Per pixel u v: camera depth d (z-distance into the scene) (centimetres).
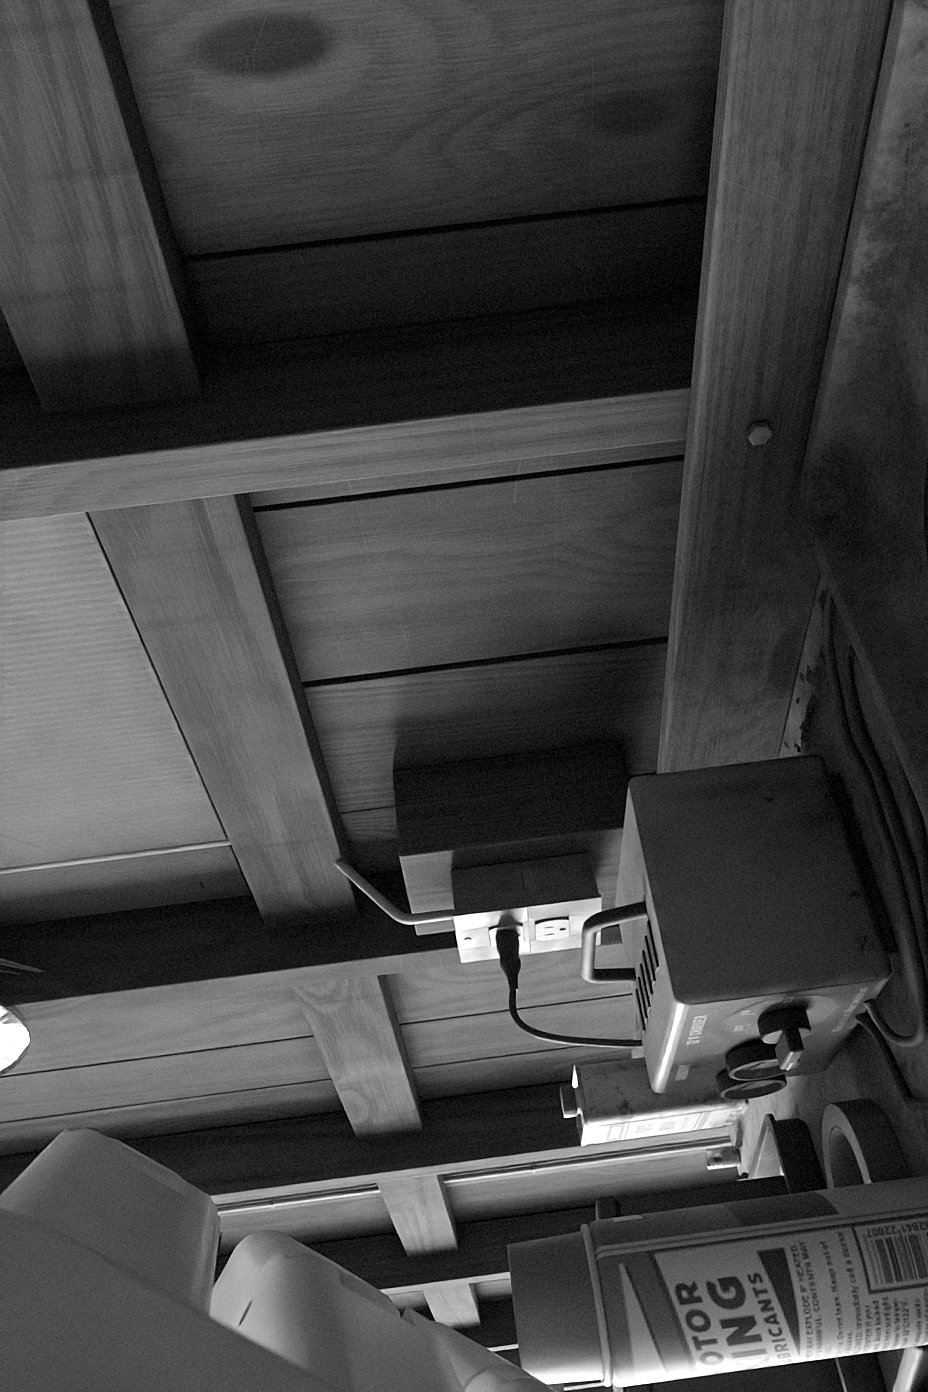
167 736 94.8
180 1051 142.3
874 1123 73.6
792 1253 62.6
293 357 67.8
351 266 66.2
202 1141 160.9
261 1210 191.7
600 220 65.7
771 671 80.1
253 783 94.5
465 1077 158.4
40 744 93.8
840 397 60.5
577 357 66.0
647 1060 82.5
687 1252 63.1
